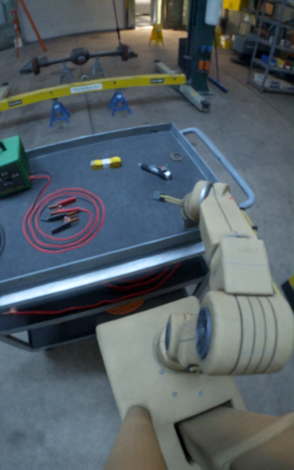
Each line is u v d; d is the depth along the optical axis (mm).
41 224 619
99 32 6509
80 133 2348
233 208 280
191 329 289
